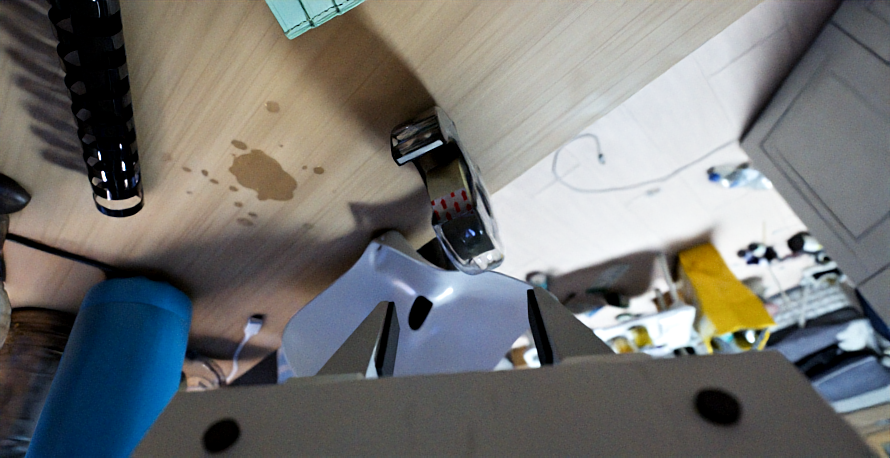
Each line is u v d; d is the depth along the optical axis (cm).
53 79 20.2
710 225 170.6
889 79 94.0
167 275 33.0
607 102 25.2
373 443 7.2
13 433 29.7
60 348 33.9
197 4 18.5
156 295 30.8
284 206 28.7
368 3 19.3
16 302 33.4
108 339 27.9
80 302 34.4
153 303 30.4
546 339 12.3
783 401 6.8
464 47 21.5
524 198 143.9
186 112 22.4
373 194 28.8
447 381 8.2
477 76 22.8
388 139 25.4
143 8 18.3
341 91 22.5
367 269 32.6
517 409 7.4
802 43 110.0
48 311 34.5
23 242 28.0
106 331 28.1
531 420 7.2
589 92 24.5
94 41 17.0
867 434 275.4
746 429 6.5
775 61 113.2
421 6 19.7
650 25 21.7
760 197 160.0
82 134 21.4
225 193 27.1
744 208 164.3
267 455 7.3
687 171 143.4
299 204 28.7
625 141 129.1
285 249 32.2
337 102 23.0
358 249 33.3
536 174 135.6
